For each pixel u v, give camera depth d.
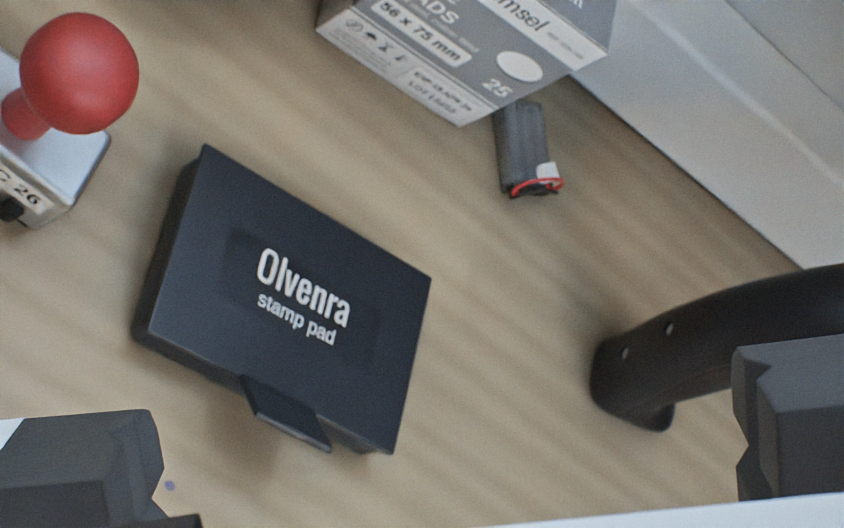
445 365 0.588
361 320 0.543
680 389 0.600
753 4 0.663
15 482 0.102
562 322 0.636
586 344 0.643
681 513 0.066
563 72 0.574
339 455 0.544
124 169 0.514
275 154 0.558
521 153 0.633
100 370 0.490
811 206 0.708
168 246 0.505
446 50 0.577
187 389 0.510
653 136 0.695
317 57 0.583
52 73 0.413
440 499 0.570
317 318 0.531
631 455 0.644
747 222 0.735
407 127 0.605
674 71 0.652
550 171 0.635
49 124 0.425
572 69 0.571
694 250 0.706
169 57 0.538
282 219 0.531
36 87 0.416
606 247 0.666
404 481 0.561
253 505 0.516
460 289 0.603
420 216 0.598
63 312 0.487
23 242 0.483
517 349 0.615
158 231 0.517
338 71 0.588
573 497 0.616
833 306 0.536
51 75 0.413
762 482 0.113
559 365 0.629
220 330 0.503
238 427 0.519
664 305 0.682
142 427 0.114
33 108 0.422
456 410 0.586
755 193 0.711
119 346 0.497
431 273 0.595
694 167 0.707
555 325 0.633
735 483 0.685
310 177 0.566
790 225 0.726
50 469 0.104
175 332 0.492
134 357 0.500
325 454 0.540
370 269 0.552
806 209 0.711
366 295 0.548
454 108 0.610
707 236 0.715
